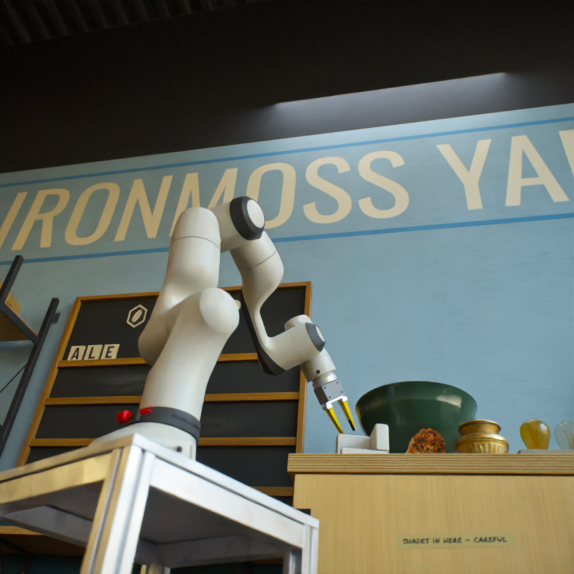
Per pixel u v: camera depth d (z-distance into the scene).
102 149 3.124
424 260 2.202
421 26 3.184
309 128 2.847
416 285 2.139
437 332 2.001
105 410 2.083
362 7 3.445
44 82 3.733
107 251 2.618
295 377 1.997
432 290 2.111
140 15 3.913
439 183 2.430
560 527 1.008
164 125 3.136
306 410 1.928
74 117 3.389
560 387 1.790
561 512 1.022
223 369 2.081
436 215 2.326
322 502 1.122
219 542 1.030
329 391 1.586
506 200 2.294
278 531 0.882
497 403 1.802
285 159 2.742
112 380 2.157
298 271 2.303
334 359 2.023
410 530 1.057
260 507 0.868
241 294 1.492
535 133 2.488
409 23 3.229
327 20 3.441
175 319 1.085
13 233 2.846
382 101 2.853
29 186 3.061
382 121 2.759
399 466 1.129
